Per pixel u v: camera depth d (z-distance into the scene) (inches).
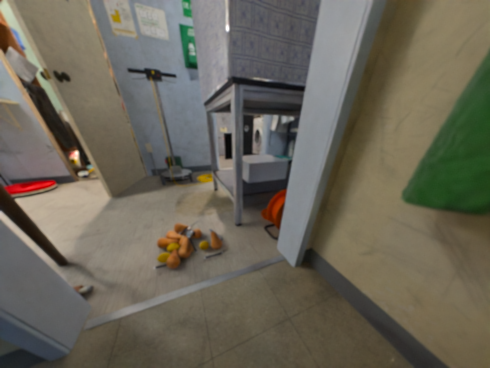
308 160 21.40
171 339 19.78
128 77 65.79
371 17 12.79
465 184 8.78
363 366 17.65
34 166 68.07
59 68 42.04
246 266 30.40
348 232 22.00
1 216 46.75
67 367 17.39
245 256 32.79
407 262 16.36
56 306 17.99
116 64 62.73
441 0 11.44
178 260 29.25
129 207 52.70
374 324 20.90
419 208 14.70
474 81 8.98
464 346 13.72
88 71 51.72
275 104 47.18
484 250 11.79
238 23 21.89
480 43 10.38
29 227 24.90
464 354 13.81
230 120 144.82
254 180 49.24
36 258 16.90
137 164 78.18
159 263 30.91
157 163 86.20
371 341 19.74
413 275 16.10
